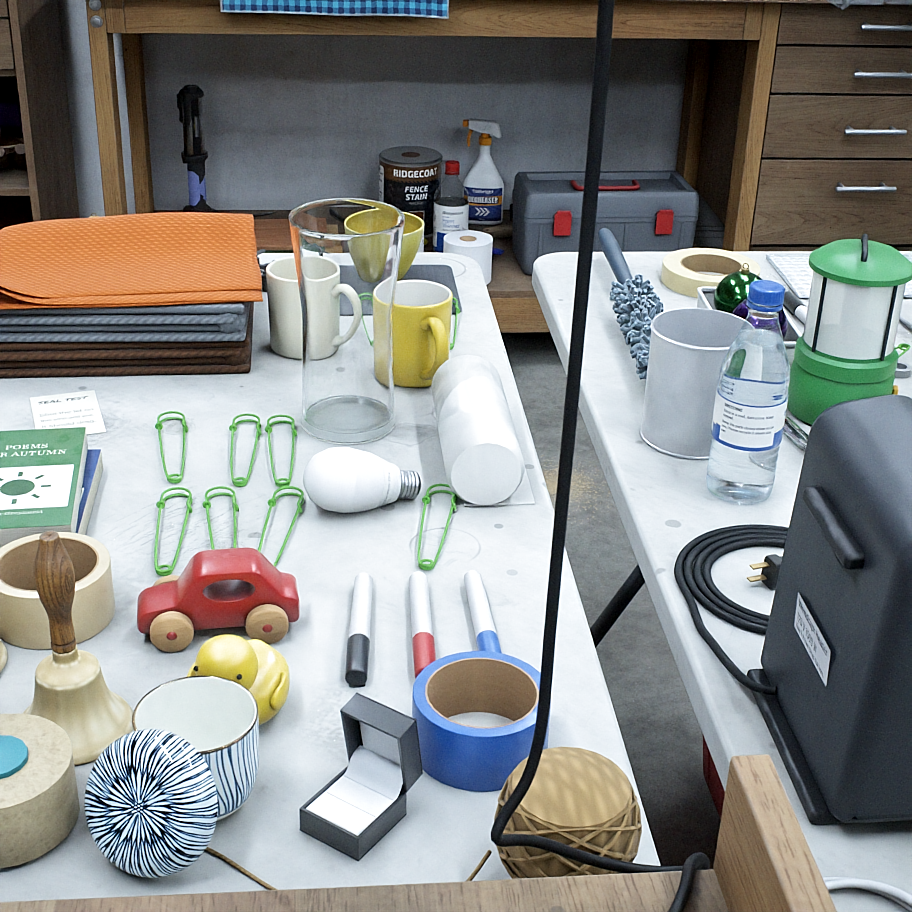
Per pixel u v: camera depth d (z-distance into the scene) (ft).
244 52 11.611
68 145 11.592
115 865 2.834
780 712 3.322
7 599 3.460
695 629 3.683
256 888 2.833
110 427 4.600
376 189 12.269
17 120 11.250
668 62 11.978
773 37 9.898
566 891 2.148
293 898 2.118
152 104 11.741
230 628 3.625
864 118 10.248
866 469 2.927
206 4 9.437
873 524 2.822
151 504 4.169
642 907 2.123
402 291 4.995
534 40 11.785
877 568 2.791
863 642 2.851
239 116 11.857
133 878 2.846
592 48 11.862
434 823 3.014
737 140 10.474
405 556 3.957
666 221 10.773
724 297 5.381
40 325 4.846
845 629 2.946
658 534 4.103
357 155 12.111
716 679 3.494
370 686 3.428
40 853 2.870
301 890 2.133
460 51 11.772
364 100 11.892
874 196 10.544
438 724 3.064
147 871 2.797
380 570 3.889
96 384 4.884
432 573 3.883
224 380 4.943
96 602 3.544
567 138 12.212
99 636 3.576
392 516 4.149
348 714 2.967
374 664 3.508
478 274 5.940
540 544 4.035
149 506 4.159
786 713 3.283
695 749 6.982
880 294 4.498
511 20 9.675
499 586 3.836
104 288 4.926
